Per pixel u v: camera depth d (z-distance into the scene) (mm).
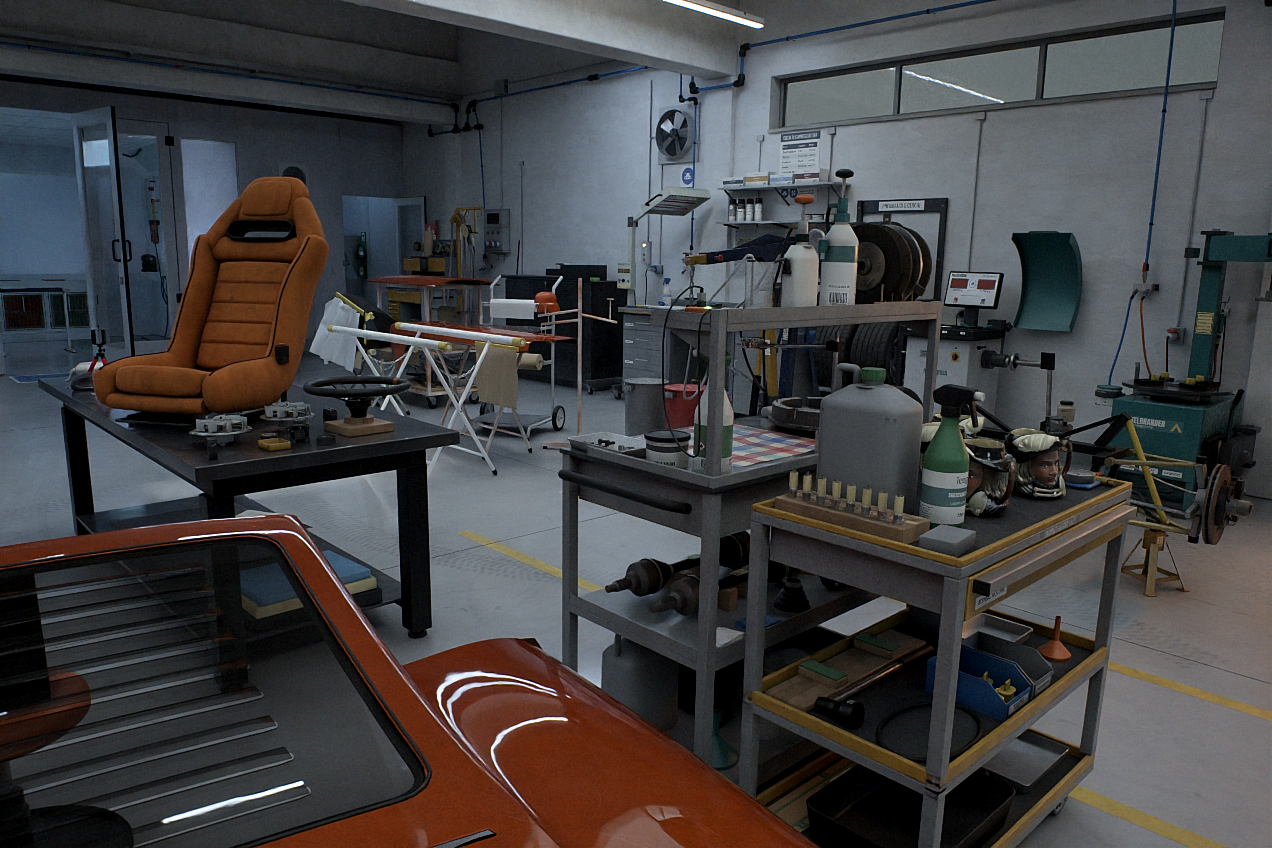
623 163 9220
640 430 6528
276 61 9617
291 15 9731
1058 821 2204
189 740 2497
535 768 1450
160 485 5210
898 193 6997
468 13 6095
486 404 7238
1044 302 6246
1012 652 2030
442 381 5233
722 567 2541
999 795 1964
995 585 1528
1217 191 5416
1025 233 6028
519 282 9792
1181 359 5679
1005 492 1759
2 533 4267
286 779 2324
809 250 2041
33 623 1726
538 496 5139
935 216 6795
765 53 7754
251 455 2623
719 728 2341
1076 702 2814
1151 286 5686
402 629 3281
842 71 7377
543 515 4764
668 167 8764
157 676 2869
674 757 1491
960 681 1876
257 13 9485
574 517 2216
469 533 4430
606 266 9351
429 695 1706
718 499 1855
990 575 1552
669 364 8090
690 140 8428
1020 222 6328
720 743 2177
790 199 7750
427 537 3157
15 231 13044
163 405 2923
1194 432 4848
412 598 3153
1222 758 2493
